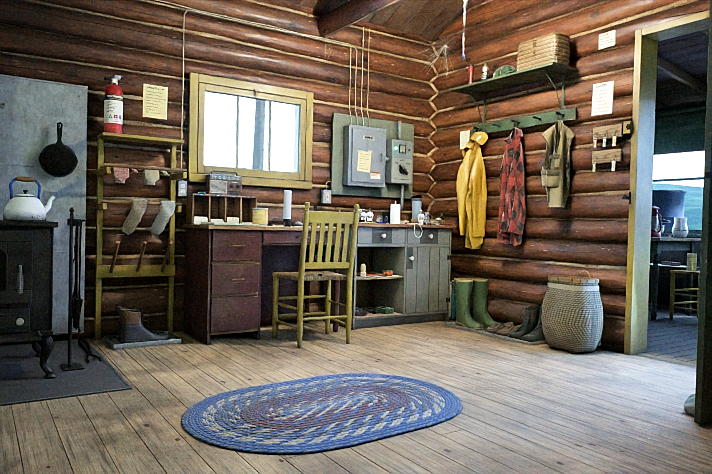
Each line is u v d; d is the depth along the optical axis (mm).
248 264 3802
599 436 2218
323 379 2902
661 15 3556
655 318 5201
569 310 3668
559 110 4131
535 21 4387
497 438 2169
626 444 2142
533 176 4411
